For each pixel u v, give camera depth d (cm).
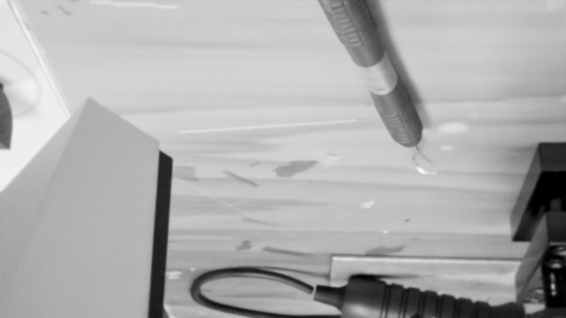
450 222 41.3
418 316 8.8
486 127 32.6
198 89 30.7
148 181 6.9
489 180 36.9
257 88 30.5
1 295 5.1
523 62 28.5
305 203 39.7
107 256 6.0
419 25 26.8
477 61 28.5
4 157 41.1
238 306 55.2
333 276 48.2
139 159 7.0
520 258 45.5
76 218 6.0
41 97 35.8
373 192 38.4
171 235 44.0
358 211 40.4
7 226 6.2
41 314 5.2
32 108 36.7
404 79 29.7
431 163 35.5
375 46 26.1
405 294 46.7
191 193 39.1
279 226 42.4
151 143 7.3
